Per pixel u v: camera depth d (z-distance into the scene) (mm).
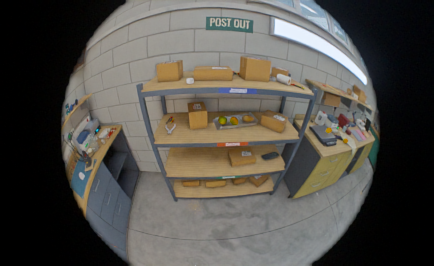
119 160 1415
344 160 1217
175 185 1624
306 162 1307
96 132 1158
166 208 1471
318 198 1522
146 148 1646
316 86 1103
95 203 642
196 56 1098
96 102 1161
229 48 1078
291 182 1585
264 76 919
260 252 1029
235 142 1065
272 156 1508
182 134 1100
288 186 1648
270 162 1440
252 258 972
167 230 1225
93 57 810
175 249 1034
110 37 763
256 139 1080
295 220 1317
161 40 959
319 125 1376
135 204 1421
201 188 1621
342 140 1223
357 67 1010
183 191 1564
